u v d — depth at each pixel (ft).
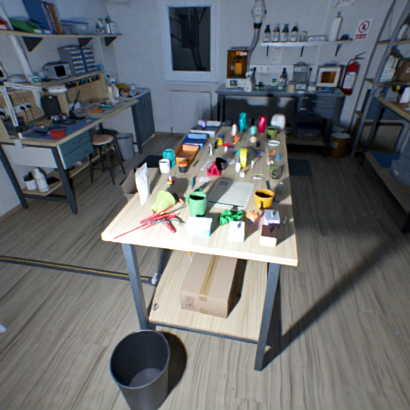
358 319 6.029
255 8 11.897
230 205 4.394
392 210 9.558
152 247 8.017
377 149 13.120
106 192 10.744
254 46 12.955
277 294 6.583
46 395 4.914
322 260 7.535
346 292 6.631
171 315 5.293
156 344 4.814
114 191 10.807
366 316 6.093
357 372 5.146
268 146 6.581
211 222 3.813
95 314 6.174
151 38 13.944
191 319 5.217
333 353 5.412
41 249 8.003
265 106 14.548
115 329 5.863
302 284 6.837
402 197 9.003
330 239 8.276
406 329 5.876
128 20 13.746
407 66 11.456
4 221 9.178
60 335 5.775
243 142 6.832
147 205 4.415
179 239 3.692
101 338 5.700
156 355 4.975
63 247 8.065
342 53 12.710
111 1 13.225
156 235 3.769
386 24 12.035
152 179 5.181
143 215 4.178
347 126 14.277
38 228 8.841
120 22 13.867
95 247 8.049
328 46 12.671
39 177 9.264
